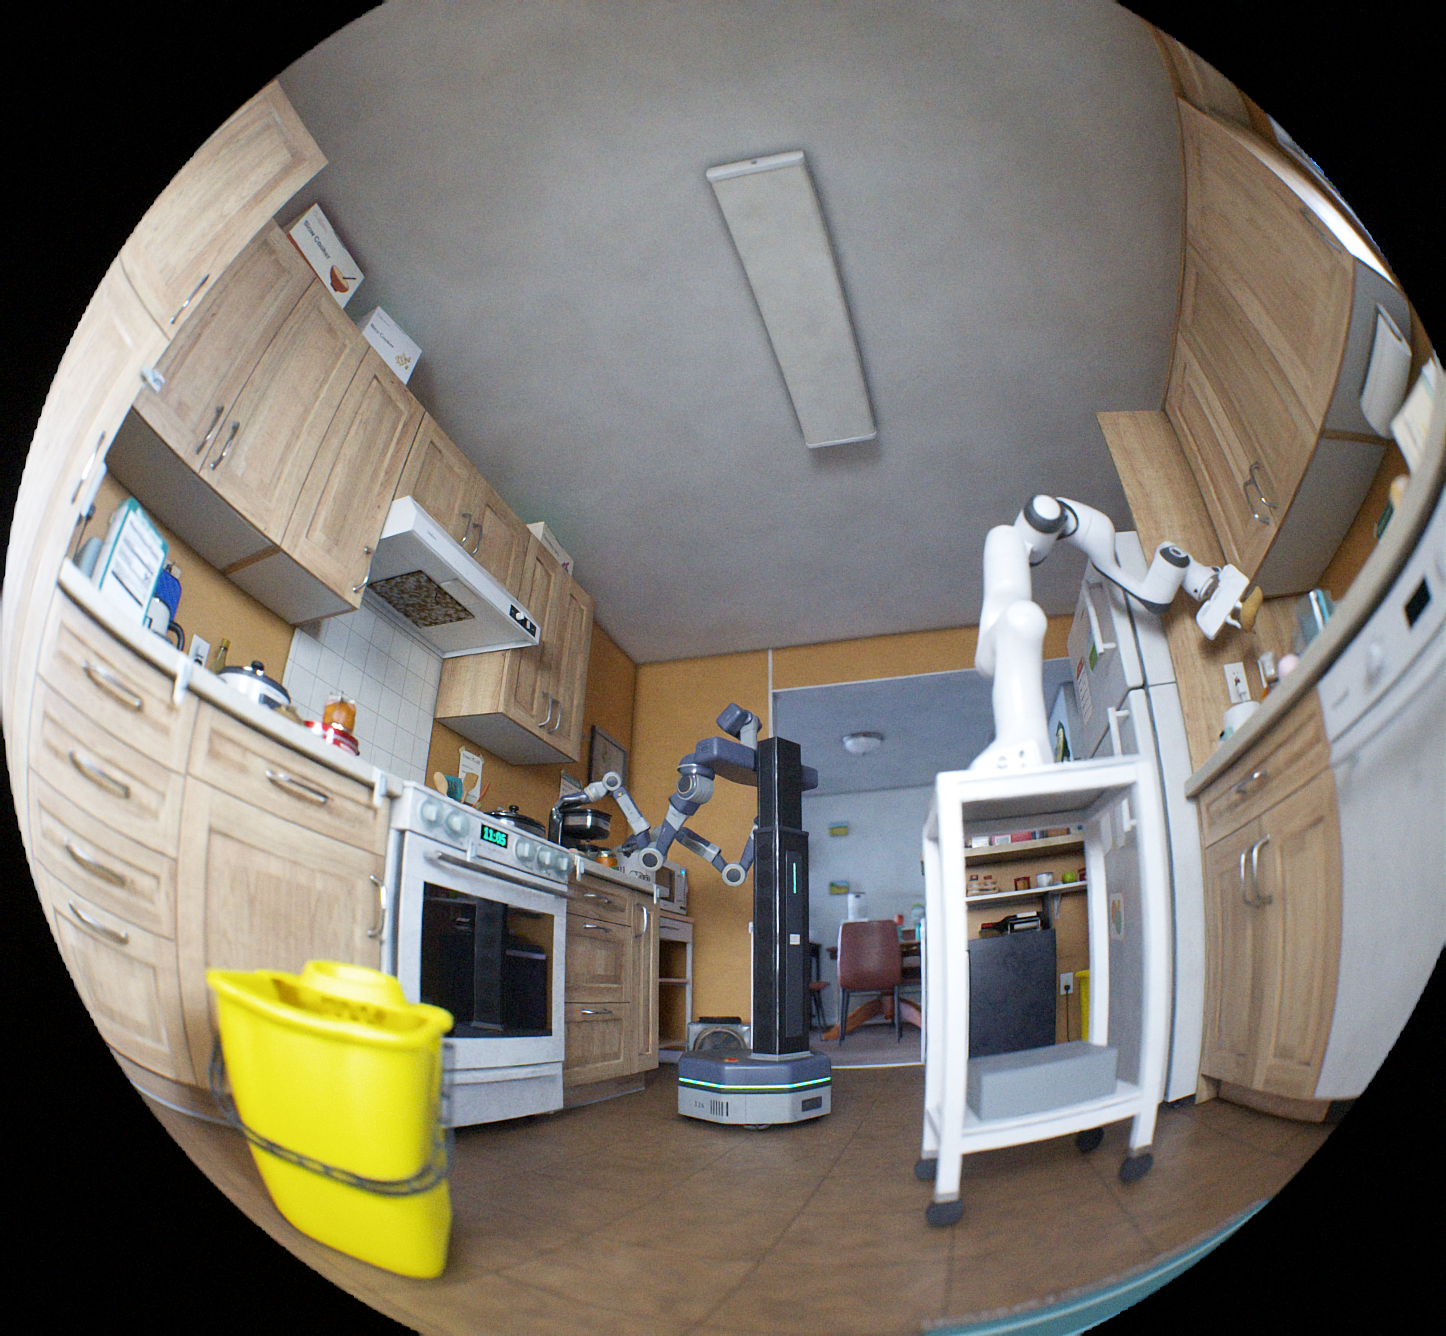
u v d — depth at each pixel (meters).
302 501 1.526
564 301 2.014
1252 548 1.511
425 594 2.186
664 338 2.192
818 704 5.091
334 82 0.930
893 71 1.226
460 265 1.815
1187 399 1.757
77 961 0.399
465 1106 1.348
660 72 1.251
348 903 1.248
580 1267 0.668
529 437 2.612
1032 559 1.652
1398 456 0.886
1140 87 1.011
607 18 1.038
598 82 1.261
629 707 4.322
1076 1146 1.138
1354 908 0.626
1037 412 2.438
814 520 3.140
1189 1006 1.306
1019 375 2.275
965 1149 0.920
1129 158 1.317
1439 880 0.349
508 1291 0.506
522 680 2.591
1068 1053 1.080
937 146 1.457
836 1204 1.066
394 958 1.312
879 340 2.187
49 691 0.524
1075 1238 0.619
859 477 2.862
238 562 1.488
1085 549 1.630
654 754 4.216
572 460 2.753
